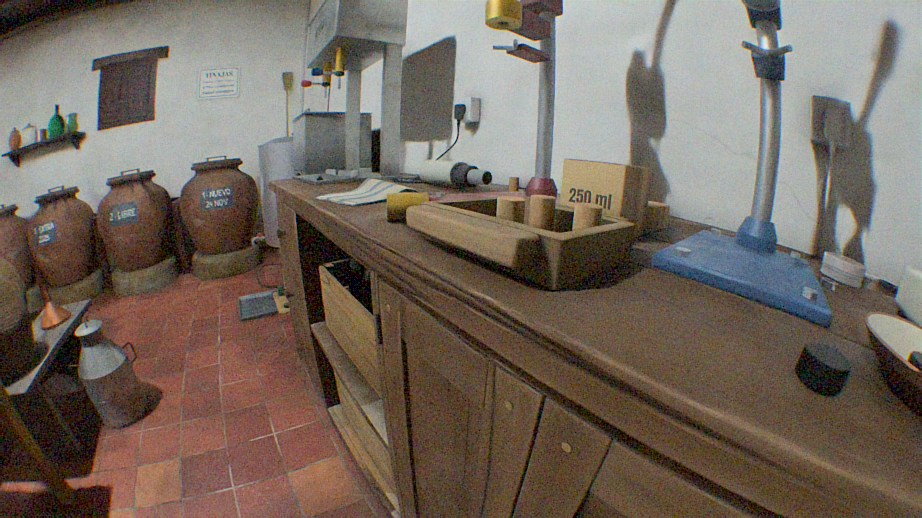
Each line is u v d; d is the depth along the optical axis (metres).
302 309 1.010
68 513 0.301
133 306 1.697
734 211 0.487
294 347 1.552
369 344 0.650
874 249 0.248
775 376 0.103
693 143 0.529
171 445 0.792
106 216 1.593
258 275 2.411
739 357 0.123
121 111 1.831
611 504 0.163
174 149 2.360
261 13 2.424
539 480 0.217
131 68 1.747
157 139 2.208
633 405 0.124
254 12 2.374
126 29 1.550
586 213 0.253
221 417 1.003
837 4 0.174
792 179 0.377
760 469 0.074
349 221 0.397
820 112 0.277
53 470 0.330
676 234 0.409
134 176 1.755
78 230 1.486
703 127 0.503
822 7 0.206
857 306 0.160
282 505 0.718
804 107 0.320
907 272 0.113
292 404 1.158
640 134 0.620
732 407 0.092
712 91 0.465
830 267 0.241
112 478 0.538
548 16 0.475
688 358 0.128
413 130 1.355
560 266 0.201
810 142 0.329
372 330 0.618
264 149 1.629
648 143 0.610
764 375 0.106
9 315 0.350
